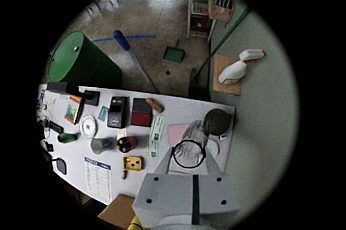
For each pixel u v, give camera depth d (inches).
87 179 25.06
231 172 19.39
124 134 25.30
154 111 25.25
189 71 62.61
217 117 18.31
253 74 16.80
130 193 23.92
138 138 25.00
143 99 25.53
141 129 25.13
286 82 8.79
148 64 64.98
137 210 4.10
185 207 4.05
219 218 3.67
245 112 18.97
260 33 13.12
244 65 14.78
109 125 23.80
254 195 10.45
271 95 11.82
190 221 3.38
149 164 24.28
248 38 17.63
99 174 24.91
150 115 24.80
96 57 40.91
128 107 25.82
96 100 26.17
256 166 12.47
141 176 24.15
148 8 70.26
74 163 25.88
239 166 17.15
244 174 14.83
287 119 8.47
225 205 3.78
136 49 66.75
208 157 8.68
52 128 26.25
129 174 24.40
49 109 28.60
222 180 5.26
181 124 24.54
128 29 69.25
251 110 16.92
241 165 16.59
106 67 49.31
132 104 25.81
